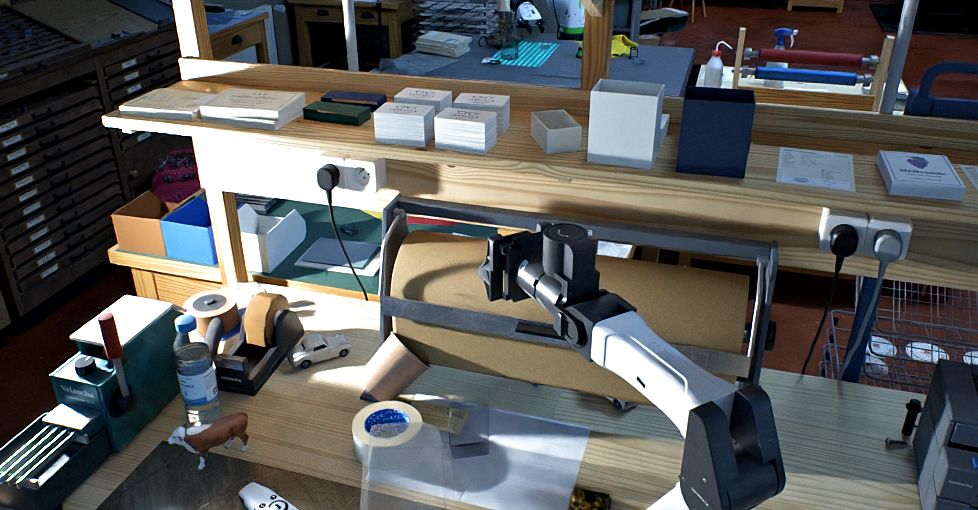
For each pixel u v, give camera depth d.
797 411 1.478
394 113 1.289
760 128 1.337
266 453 1.397
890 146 1.273
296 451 1.401
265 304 1.603
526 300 1.365
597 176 1.208
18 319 3.332
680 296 1.305
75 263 3.550
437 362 1.470
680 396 0.852
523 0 3.951
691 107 1.142
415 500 1.296
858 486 1.310
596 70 1.392
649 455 1.381
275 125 1.377
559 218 1.403
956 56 7.051
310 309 1.811
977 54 7.101
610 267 1.364
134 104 1.464
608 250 2.040
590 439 1.418
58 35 3.451
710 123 1.145
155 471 1.358
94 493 1.319
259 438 1.432
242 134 1.379
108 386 1.345
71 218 3.464
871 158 1.230
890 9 8.783
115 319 1.435
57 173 3.410
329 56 6.723
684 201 1.434
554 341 1.355
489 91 1.458
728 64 6.918
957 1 7.888
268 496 1.280
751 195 1.147
